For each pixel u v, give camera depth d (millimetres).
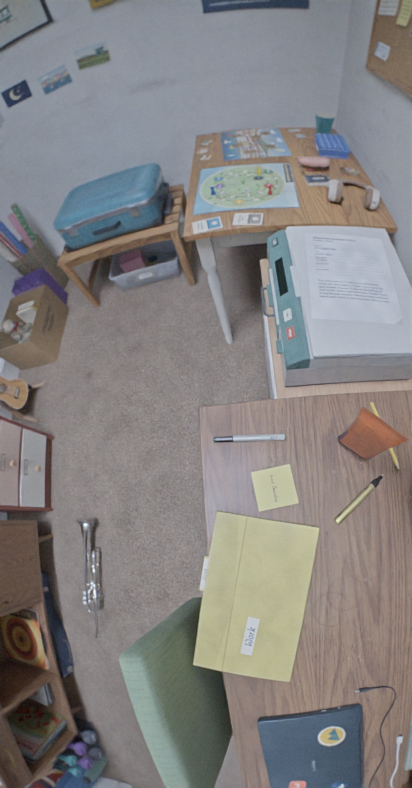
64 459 1351
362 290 592
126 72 483
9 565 922
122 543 1274
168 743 325
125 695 1138
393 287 593
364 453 496
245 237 783
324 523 548
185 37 378
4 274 1216
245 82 645
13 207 885
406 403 583
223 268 1514
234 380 1388
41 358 1378
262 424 583
